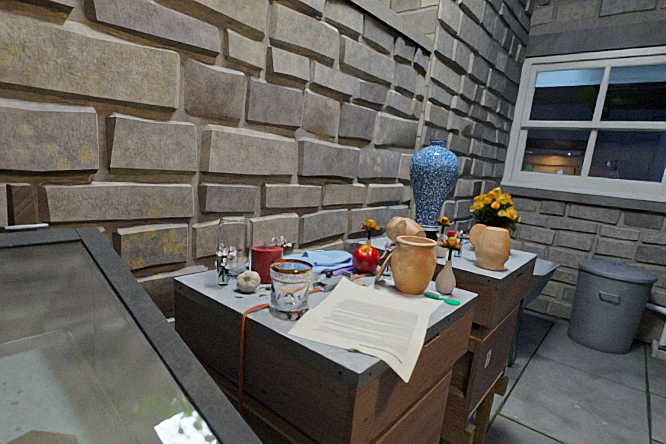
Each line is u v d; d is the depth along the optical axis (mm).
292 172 1358
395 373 618
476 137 2674
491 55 2554
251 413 732
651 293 2780
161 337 536
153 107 944
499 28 2580
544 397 2026
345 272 899
